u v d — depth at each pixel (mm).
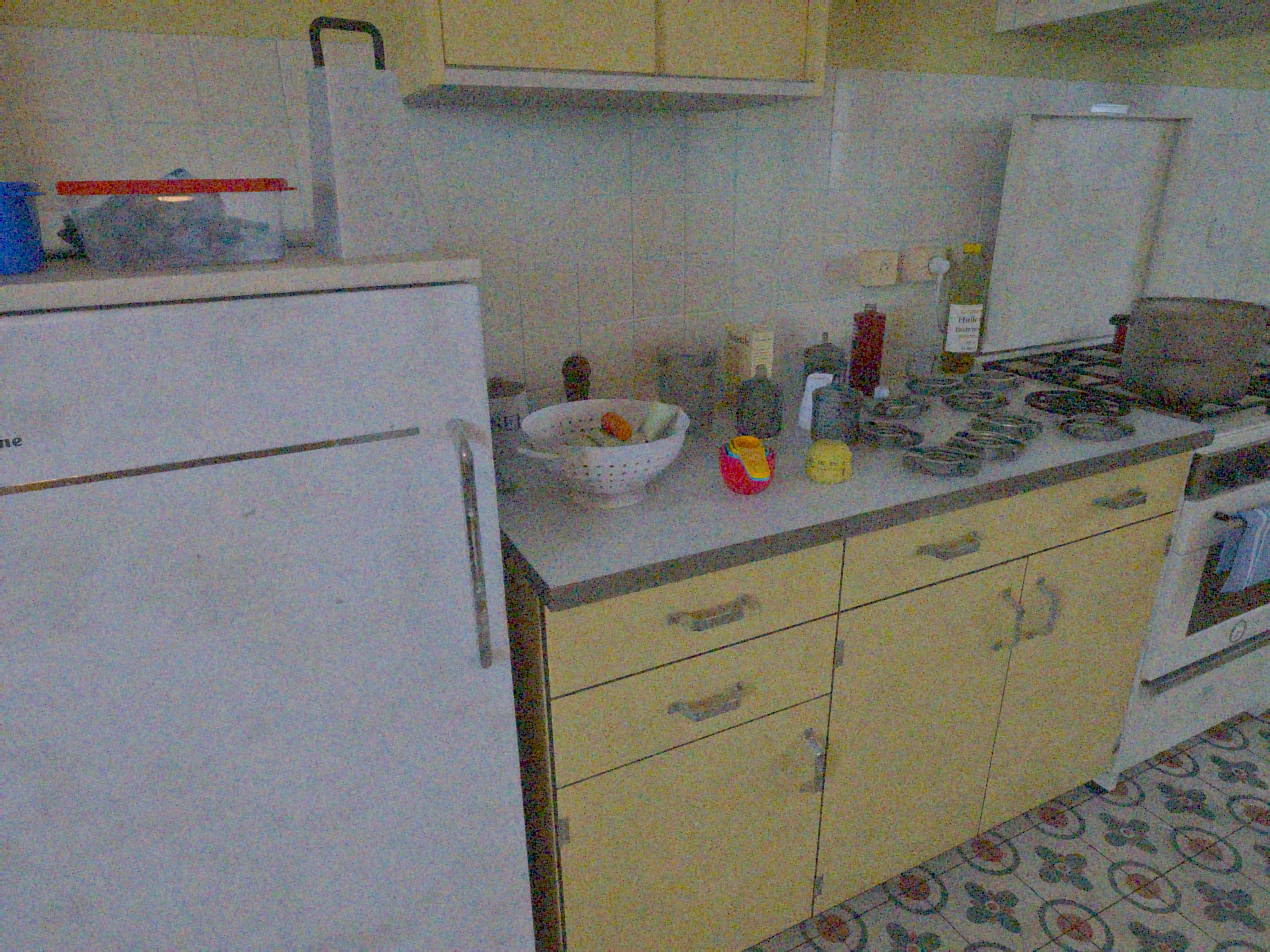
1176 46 1881
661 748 1082
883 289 1744
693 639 1044
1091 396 1552
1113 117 1774
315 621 795
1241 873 1567
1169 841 1644
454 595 855
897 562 1176
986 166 1764
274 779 830
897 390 1669
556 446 1020
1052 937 1443
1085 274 1908
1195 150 2058
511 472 1239
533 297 1398
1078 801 1753
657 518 1063
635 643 1003
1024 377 1879
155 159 1097
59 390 638
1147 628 1586
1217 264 2256
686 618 1003
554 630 942
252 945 882
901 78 1592
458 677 889
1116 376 1874
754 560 1007
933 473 1194
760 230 1559
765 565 1059
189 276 652
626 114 1368
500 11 979
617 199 1409
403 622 838
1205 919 1472
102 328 638
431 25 947
